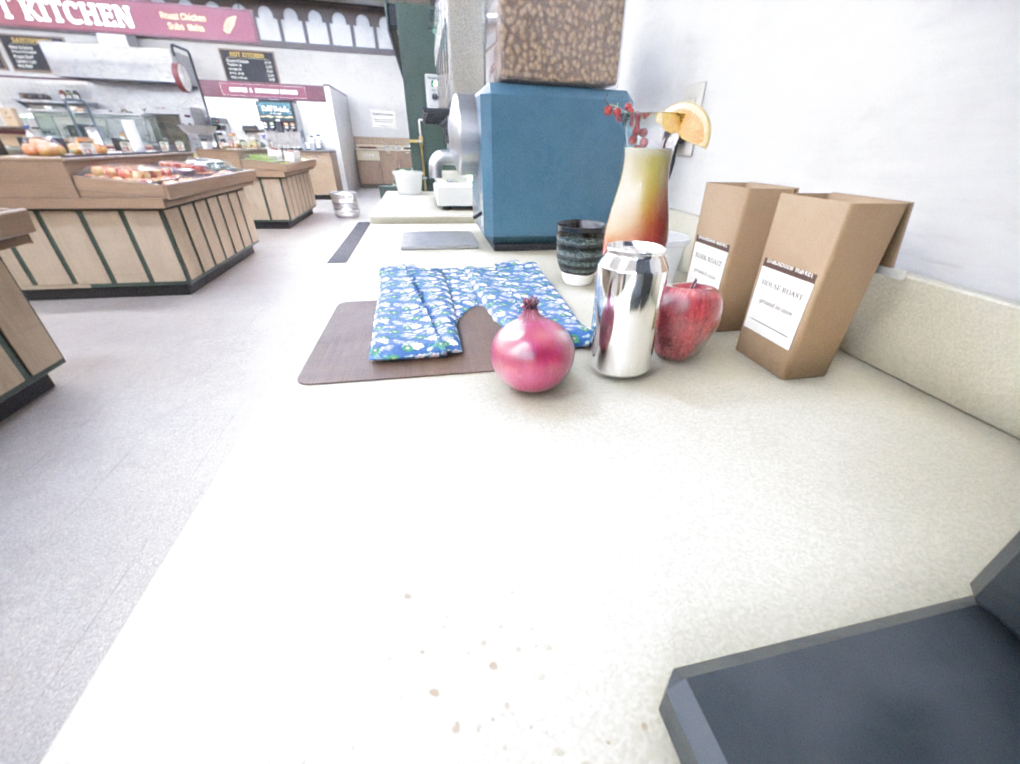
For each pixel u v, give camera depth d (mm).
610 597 219
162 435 1764
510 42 737
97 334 2621
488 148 805
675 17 791
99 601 1135
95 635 1058
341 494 278
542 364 353
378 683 182
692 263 561
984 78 369
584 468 307
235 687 179
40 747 863
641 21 909
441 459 311
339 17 9405
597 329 406
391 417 356
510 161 819
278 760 159
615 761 161
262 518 259
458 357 455
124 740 162
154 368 2263
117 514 1394
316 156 8158
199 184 3226
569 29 745
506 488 287
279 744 163
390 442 327
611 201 902
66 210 2830
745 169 654
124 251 3013
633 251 375
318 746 162
